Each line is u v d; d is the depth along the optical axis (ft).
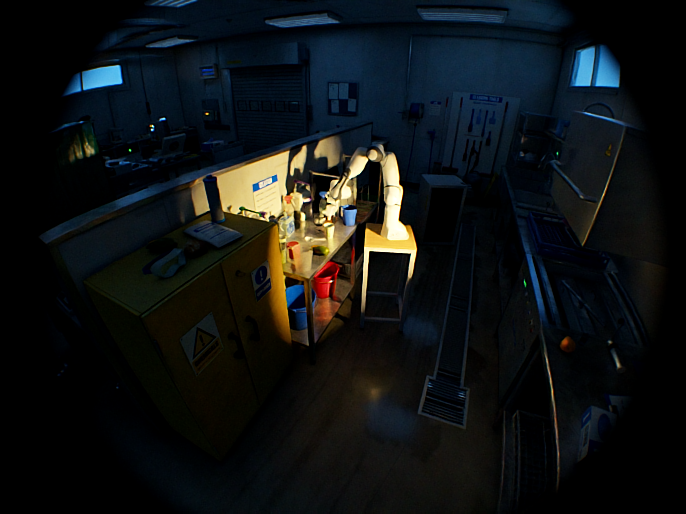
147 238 4.334
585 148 4.084
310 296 6.088
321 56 17.815
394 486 4.815
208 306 3.856
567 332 4.305
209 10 11.786
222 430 4.647
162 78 21.704
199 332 3.771
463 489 4.715
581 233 3.786
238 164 5.866
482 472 4.963
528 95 14.449
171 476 4.659
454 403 6.860
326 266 8.752
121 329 3.480
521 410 5.019
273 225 4.944
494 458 5.183
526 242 6.949
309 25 16.530
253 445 5.389
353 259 8.527
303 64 18.121
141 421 5.542
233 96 21.520
